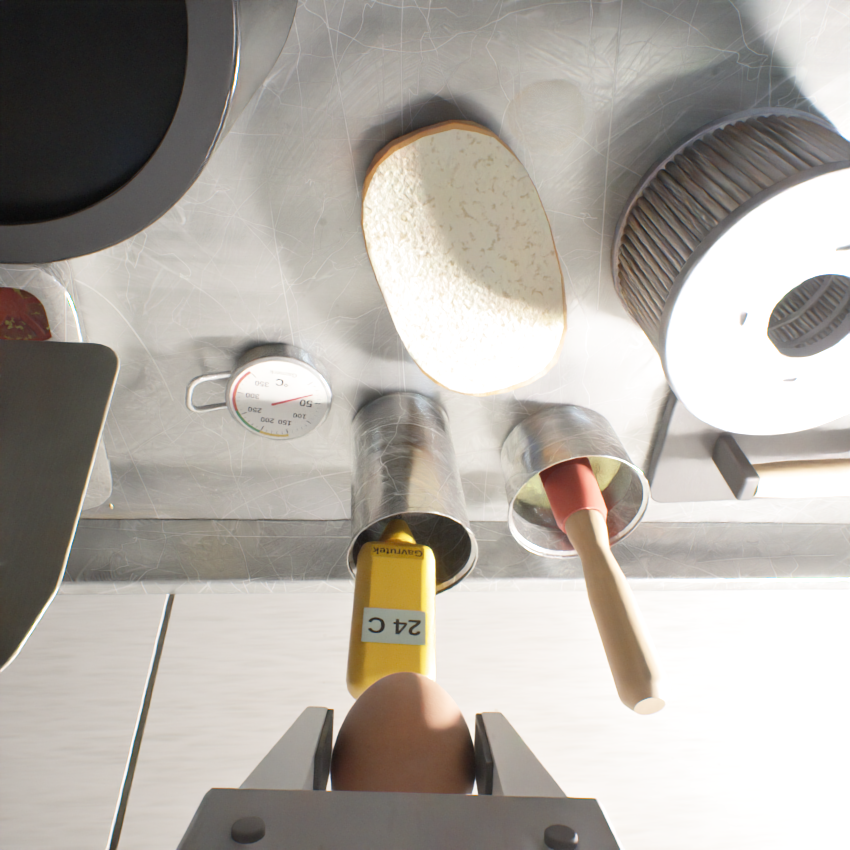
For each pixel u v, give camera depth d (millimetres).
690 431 511
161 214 229
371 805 142
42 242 231
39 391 299
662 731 464
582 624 524
